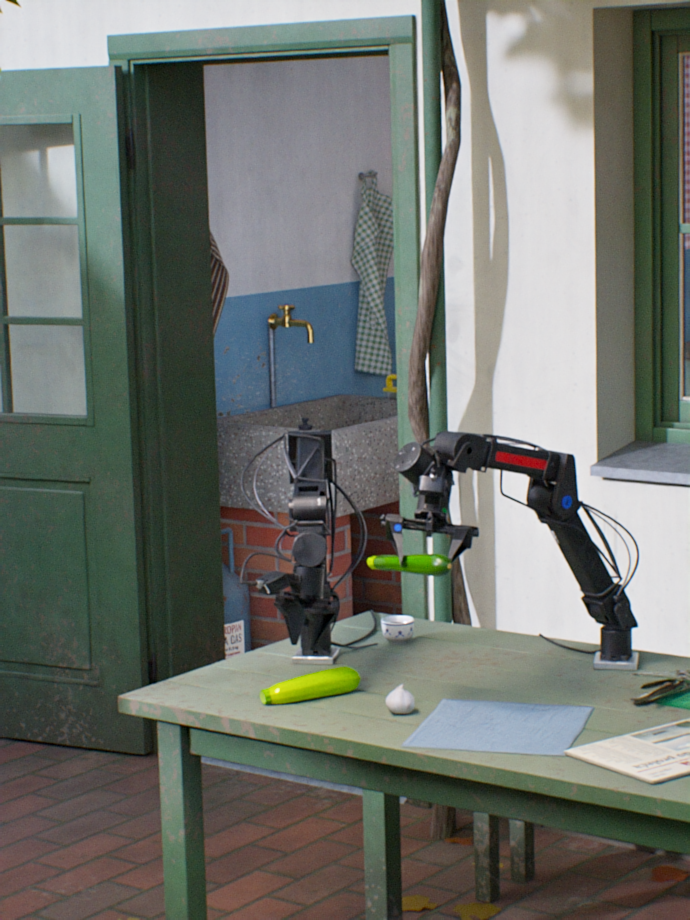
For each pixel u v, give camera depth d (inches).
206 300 239.82
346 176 288.59
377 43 207.10
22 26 236.21
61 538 237.60
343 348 290.87
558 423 201.32
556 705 146.66
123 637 235.65
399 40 205.43
